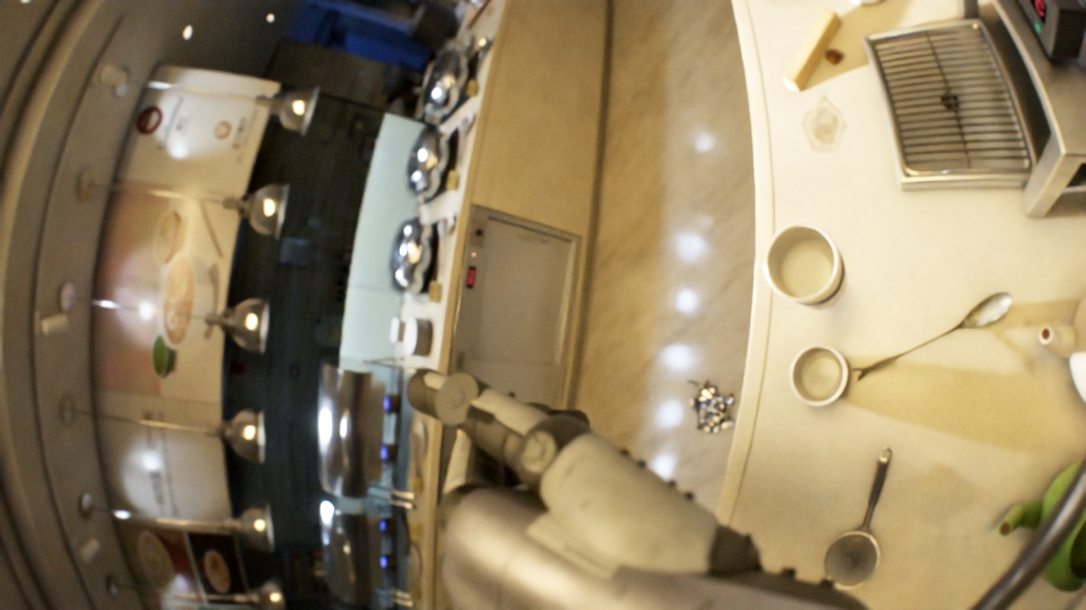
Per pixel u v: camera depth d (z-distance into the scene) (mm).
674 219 1607
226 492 1462
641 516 106
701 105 1496
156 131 1137
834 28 317
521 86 1654
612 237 1930
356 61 4011
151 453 1206
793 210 410
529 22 1651
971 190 204
